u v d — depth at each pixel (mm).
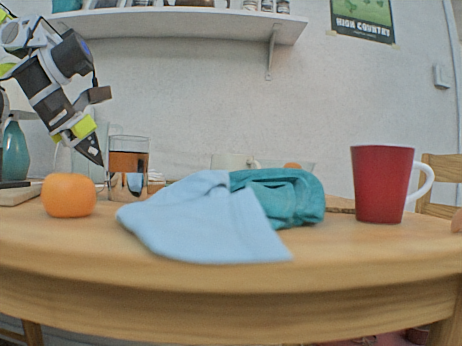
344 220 359
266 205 299
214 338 227
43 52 322
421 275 194
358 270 189
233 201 307
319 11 972
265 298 230
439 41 1020
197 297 226
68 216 265
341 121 981
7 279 210
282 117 964
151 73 925
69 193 260
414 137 1009
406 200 336
